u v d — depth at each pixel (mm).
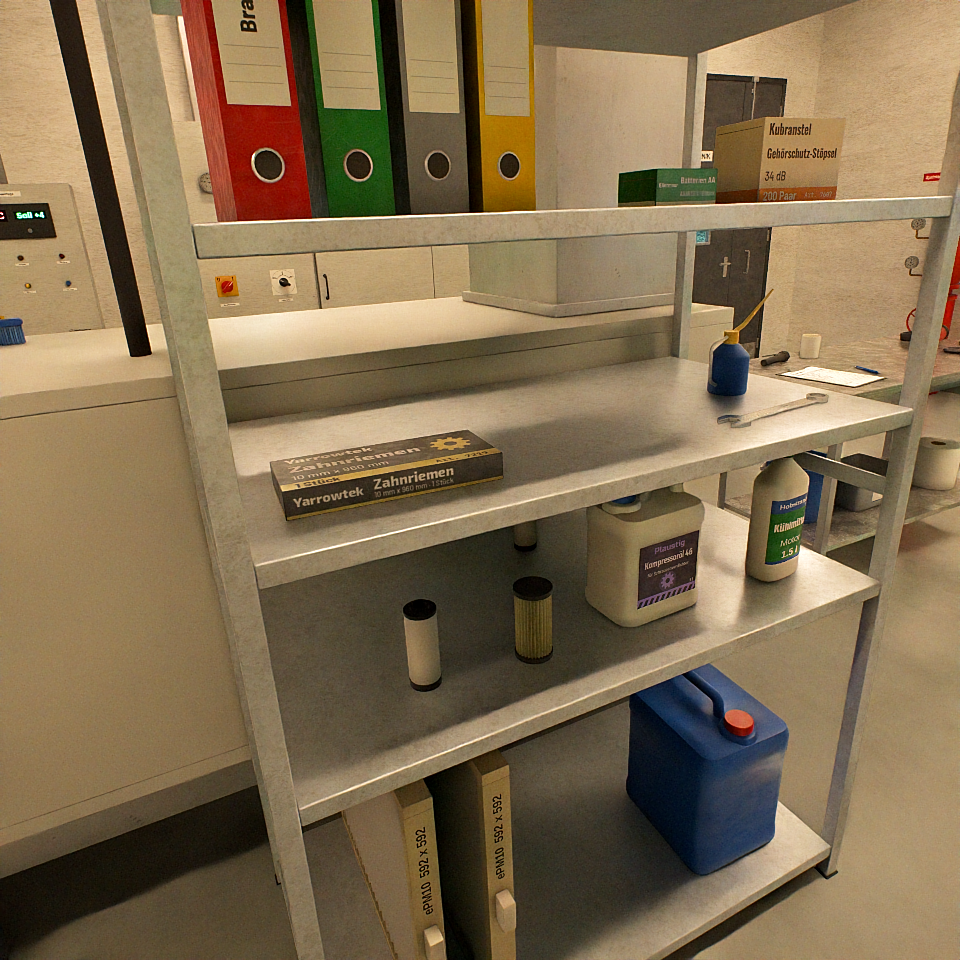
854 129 5930
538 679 1072
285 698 1054
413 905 1047
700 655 1123
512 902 1110
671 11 1150
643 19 1189
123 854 1727
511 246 1916
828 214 954
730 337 1303
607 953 1347
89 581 1277
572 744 1889
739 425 1117
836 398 1271
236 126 646
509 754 1863
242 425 1265
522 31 758
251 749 1483
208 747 1492
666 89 1717
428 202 761
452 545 1534
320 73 669
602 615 1238
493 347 1514
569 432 1137
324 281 4322
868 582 1308
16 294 3772
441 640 1184
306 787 883
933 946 1430
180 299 618
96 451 1216
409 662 1050
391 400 1401
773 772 1481
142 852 1731
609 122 1673
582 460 1002
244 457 1083
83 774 1383
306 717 1011
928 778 1850
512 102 777
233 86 635
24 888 1648
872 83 5717
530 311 1851
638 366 1619
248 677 762
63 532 1232
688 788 1455
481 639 1182
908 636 2464
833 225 6279
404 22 695
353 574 1425
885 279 5937
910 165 5568
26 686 1283
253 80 640
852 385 2429
